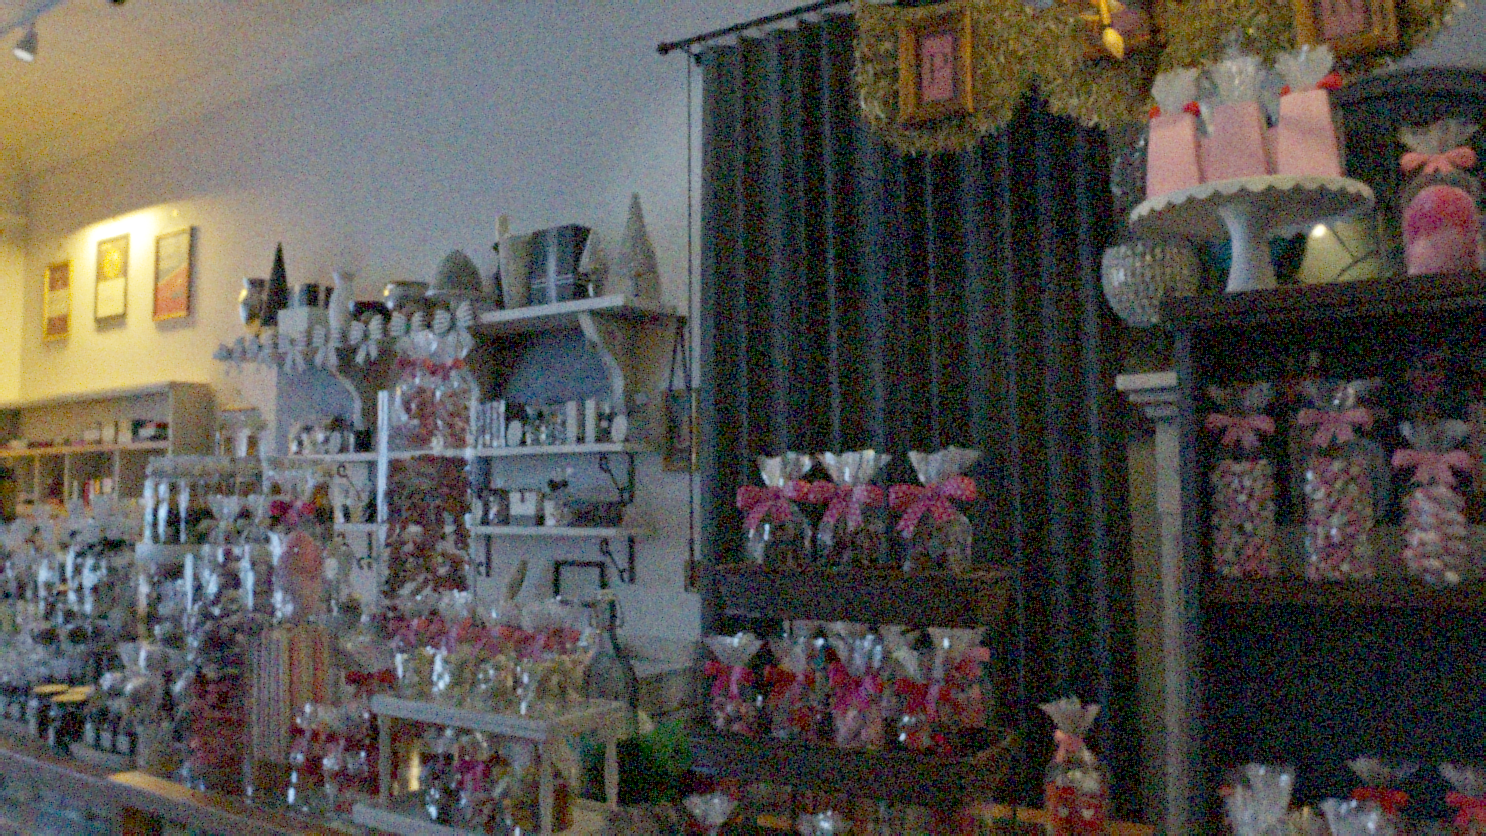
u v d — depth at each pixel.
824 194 3.509
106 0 4.560
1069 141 3.088
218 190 5.595
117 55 5.299
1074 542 3.026
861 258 3.440
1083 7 1.701
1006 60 2.446
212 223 5.608
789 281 3.553
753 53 3.656
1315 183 1.649
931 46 2.517
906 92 2.530
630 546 4.000
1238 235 1.825
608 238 4.139
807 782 1.181
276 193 5.312
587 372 4.152
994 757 1.139
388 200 4.845
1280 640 1.909
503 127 4.476
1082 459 3.041
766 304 3.625
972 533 3.206
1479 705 1.739
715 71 3.711
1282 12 2.125
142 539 5.799
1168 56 2.263
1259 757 1.917
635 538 3.997
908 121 2.520
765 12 3.808
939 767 1.092
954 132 2.517
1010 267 3.165
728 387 3.665
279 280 4.943
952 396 3.240
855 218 3.452
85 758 1.969
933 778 1.097
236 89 5.504
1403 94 2.714
